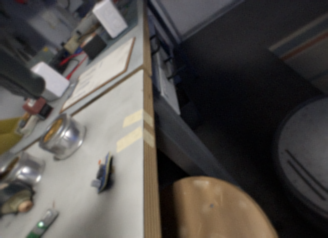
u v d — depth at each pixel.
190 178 0.456
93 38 0.571
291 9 1.583
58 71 0.759
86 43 0.572
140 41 0.441
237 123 1.225
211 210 0.385
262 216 0.329
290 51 1.317
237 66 1.546
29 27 1.023
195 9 2.190
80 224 0.194
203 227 0.375
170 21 2.247
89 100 0.402
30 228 0.242
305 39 1.306
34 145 0.439
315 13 1.407
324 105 0.731
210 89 1.567
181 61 2.120
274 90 1.211
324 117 0.706
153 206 0.178
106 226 0.173
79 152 0.289
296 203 0.648
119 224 0.167
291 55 1.291
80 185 0.236
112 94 0.349
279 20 1.586
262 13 1.786
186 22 2.279
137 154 0.209
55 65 0.759
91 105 0.377
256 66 1.426
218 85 1.541
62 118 0.312
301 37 1.336
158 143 0.393
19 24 0.978
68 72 0.727
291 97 1.114
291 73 1.211
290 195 0.637
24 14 1.044
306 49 1.251
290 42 1.366
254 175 0.979
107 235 0.167
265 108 1.173
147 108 0.275
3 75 0.085
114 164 0.222
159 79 0.556
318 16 1.374
